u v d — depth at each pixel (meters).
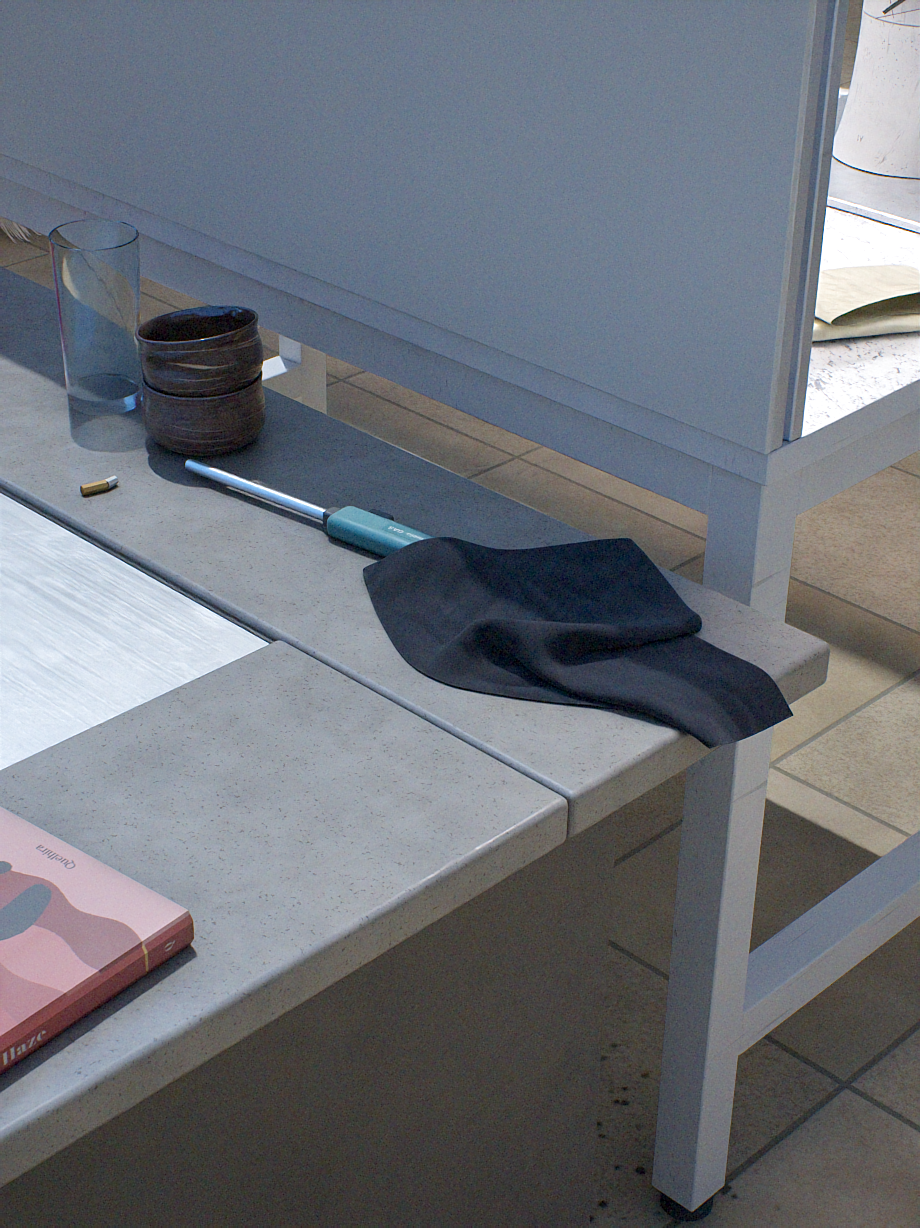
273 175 1.869
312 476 1.714
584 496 3.286
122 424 1.790
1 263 4.065
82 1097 1.112
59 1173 1.277
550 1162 1.698
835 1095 2.165
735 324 1.569
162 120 1.949
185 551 1.604
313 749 1.381
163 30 1.904
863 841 2.536
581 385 1.707
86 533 1.636
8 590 1.564
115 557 1.610
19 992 1.136
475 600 1.547
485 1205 1.649
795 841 2.533
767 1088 2.171
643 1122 2.126
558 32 1.589
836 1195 2.047
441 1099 1.550
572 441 1.751
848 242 1.979
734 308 1.564
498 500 1.685
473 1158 1.611
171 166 1.963
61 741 1.385
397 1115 1.516
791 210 1.501
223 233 1.945
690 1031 1.907
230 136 1.891
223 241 1.950
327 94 1.785
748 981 1.964
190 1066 1.166
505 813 1.325
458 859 1.284
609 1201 2.035
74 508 1.659
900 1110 2.148
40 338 1.940
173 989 1.177
